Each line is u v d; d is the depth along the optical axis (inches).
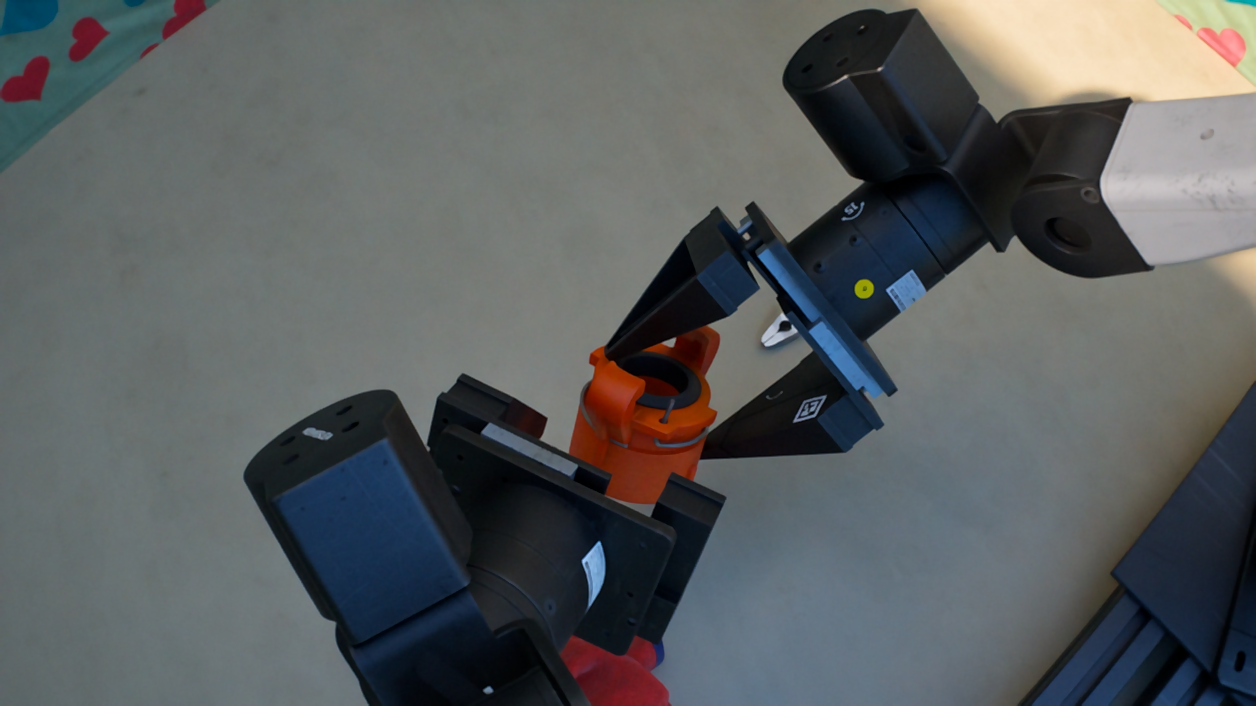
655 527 18.02
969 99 20.59
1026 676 26.64
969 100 20.59
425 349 30.19
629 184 32.13
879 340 30.23
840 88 20.02
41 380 29.88
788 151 32.55
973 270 31.05
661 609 19.52
